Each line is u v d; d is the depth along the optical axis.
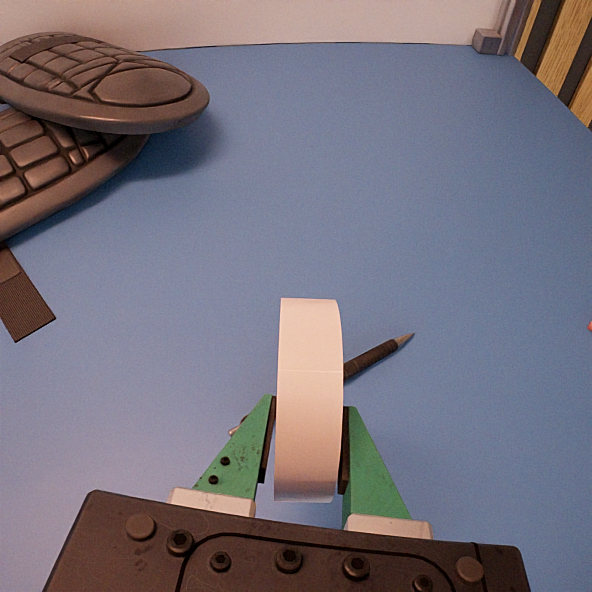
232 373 0.307
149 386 0.297
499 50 0.636
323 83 0.544
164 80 0.397
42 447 0.267
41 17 0.513
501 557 0.100
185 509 0.102
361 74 0.565
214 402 0.294
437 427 0.292
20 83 0.397
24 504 0.246
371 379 0.310
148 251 0.366
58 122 0.373
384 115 0.509
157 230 0.381
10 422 0.275
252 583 0.090
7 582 0.220
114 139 0.405
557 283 0.374
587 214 0.432
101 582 0.085
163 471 0.265
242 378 0.305
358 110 0.511
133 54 0.434
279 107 0.505
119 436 0.276
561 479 0.274
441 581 0.094
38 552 0.232
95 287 0.342
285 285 0.354
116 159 0.398
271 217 0.397
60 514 0.245
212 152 0.448
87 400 0.288
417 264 0.375
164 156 0.441
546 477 0.275
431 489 0.268
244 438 0.148
